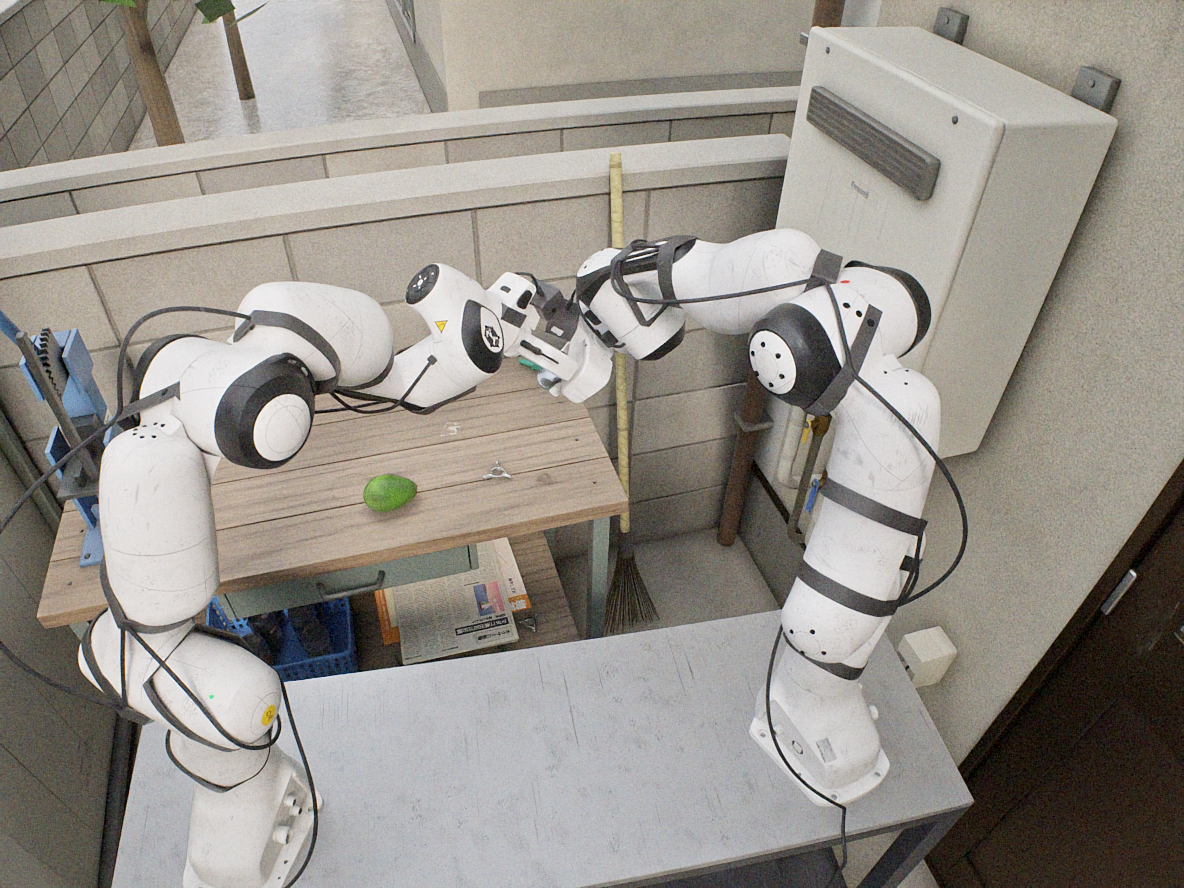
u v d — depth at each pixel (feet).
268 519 4.805
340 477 5.090
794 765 3.676
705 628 4.298
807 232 4.509
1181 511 3.311
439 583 6.387
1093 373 3.636
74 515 4.797
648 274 3.279
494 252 5.529
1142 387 3.378
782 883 4.767
